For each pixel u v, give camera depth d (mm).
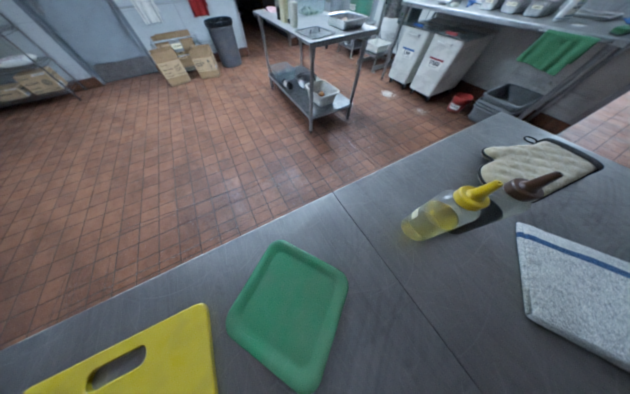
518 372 250
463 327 281
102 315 307
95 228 1380
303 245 368
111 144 2003
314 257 337
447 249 353
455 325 283
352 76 2844
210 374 250
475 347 267
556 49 1228
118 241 1310
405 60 2277
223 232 1324
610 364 252
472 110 1997
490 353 262
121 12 2465
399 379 250
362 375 253
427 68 2086
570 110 1686
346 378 252
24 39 2277
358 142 1881
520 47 1798
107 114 2396
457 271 329
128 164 1798
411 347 269
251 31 4671
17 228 1403
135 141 2021
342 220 398
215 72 2932
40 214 1474
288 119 2181
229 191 1551
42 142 2069
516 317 286
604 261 310
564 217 385
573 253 322
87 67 2730
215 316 300
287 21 1534
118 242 1305
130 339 276
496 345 267
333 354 267
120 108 2481
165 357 263
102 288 1125
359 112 2221
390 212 406
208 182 1620
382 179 464
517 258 339
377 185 453
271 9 1845
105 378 260
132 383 248
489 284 315
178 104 2493
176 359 261
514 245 353
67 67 2616
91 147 1982
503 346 266
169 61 2600
